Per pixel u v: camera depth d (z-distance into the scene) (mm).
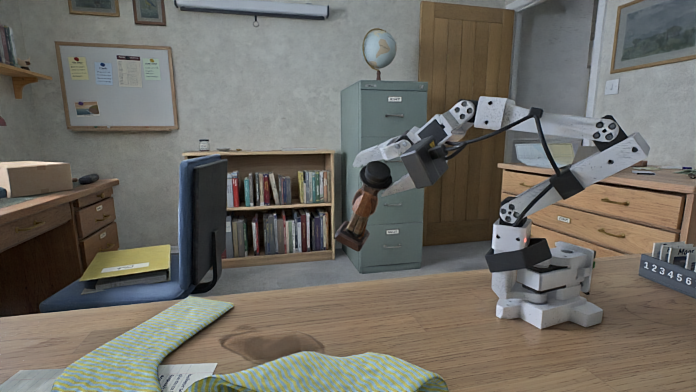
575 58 3383
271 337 386
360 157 493
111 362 333
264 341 377
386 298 477
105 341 380
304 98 2883
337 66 2898
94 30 2483
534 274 401
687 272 478
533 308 405
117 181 1936
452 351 359
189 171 1140
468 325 408
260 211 2933
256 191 2644
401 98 2407
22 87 2290
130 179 2697
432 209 3135
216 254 1364
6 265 1522
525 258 394
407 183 484
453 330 398
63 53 2454
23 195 1393
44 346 372
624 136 342
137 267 1285
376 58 2495
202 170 1181
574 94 3449
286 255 2771
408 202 2553
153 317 418
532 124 373
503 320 419
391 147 459
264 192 2657
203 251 1251
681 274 486
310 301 469
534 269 405
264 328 404
